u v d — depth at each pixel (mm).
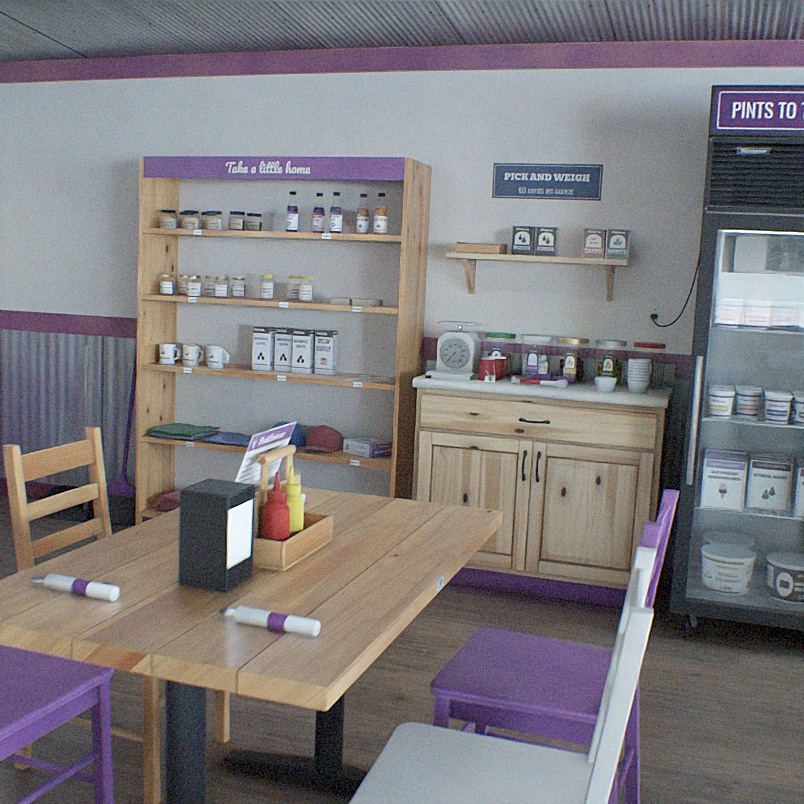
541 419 4024
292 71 4700
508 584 4249
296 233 4426
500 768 1800
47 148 5206
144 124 5005
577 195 4360
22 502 2476
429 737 1911
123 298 5160
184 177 4567
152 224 4747
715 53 4096
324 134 4705
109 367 5223
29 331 5362
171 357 4794
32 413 5418
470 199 4518
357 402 4777
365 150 4649
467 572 4302
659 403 3849
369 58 4573
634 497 3951
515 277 4494
